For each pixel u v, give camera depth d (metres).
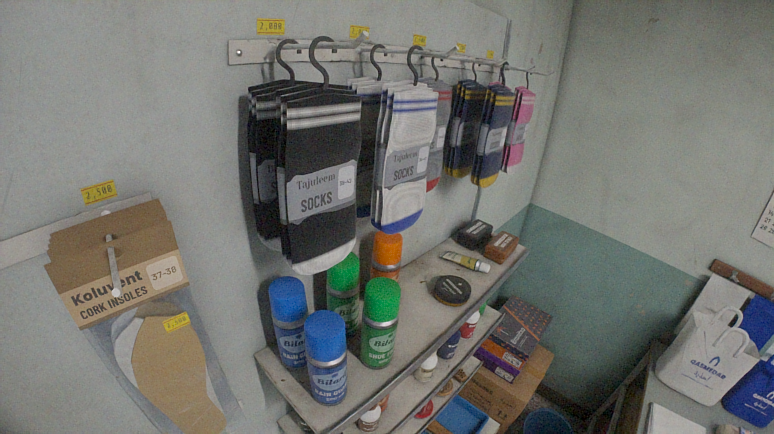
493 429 1.063
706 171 0.861
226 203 0.348
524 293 1.620
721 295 0.863
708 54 0.735
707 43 0.724
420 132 0.381
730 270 0.845
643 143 1.018
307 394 0.418
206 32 0.254
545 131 1.243
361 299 0.610
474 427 1.070
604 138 1.127
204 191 0.321
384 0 0.389
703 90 0.790
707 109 0.800
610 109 1.073
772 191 0.685
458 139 0.585
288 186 0.279
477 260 0.707
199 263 0.347
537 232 1.475
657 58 0.875
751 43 0.611
